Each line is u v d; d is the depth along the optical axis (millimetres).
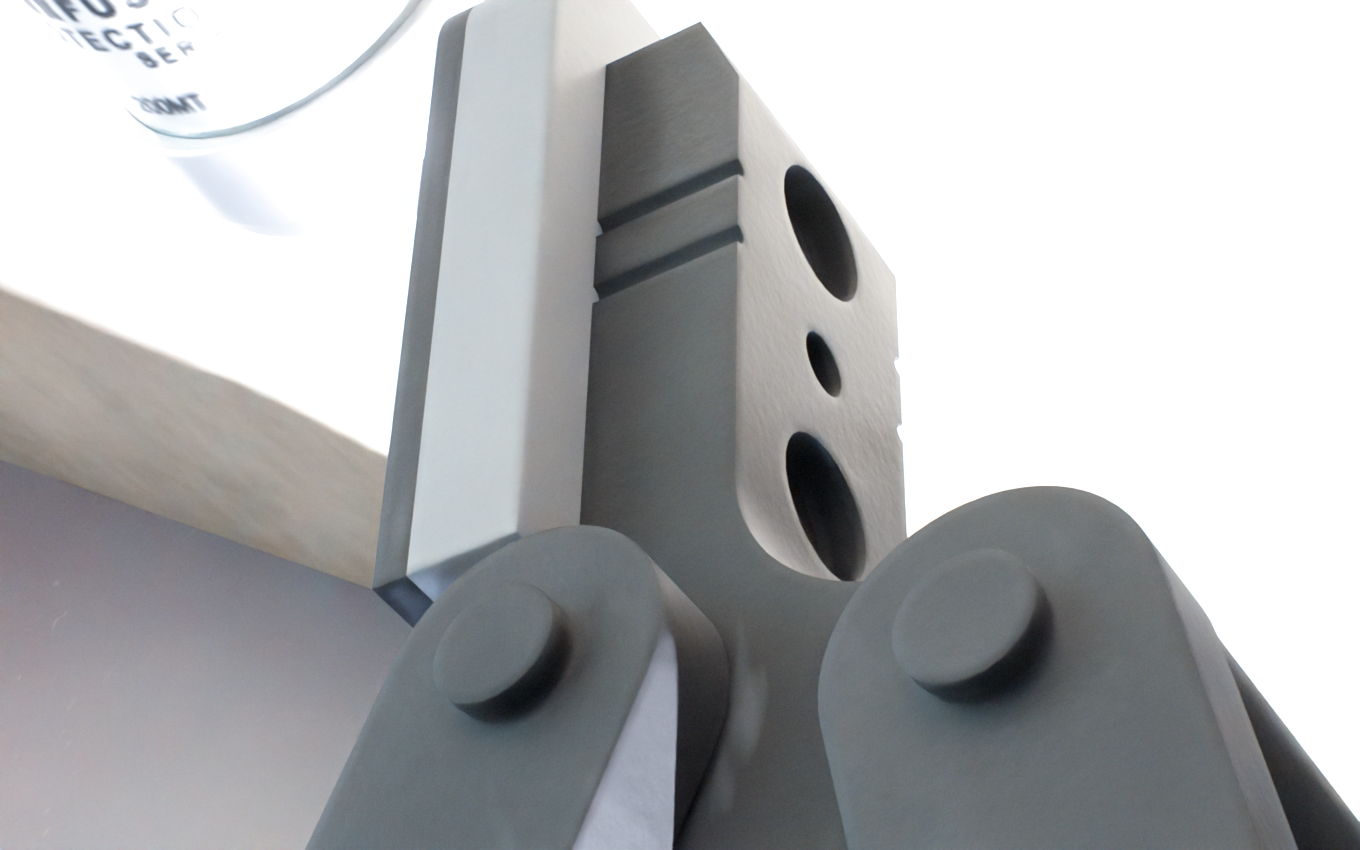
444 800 102
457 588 109
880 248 214
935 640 92
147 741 371
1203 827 84
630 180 128
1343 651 234
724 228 122
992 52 183
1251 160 178
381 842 103
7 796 375
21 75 276
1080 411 221
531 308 119
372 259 271
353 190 183
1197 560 234
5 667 390
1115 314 204
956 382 228
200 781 364
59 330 345
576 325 122
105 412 366
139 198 289
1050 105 185
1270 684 248
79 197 299
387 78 178
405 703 107
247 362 318
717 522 111
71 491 408
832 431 123
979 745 91
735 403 115
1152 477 224
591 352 122
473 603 106
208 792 362
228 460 356
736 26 197
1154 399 213
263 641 375
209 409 341
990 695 91
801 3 190
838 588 106
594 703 101
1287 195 179
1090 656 91
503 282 121
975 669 91
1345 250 181
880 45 189
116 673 381
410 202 206
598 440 118
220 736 367
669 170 127
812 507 123
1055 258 202
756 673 105
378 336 288
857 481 123
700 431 115
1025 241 202
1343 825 100
